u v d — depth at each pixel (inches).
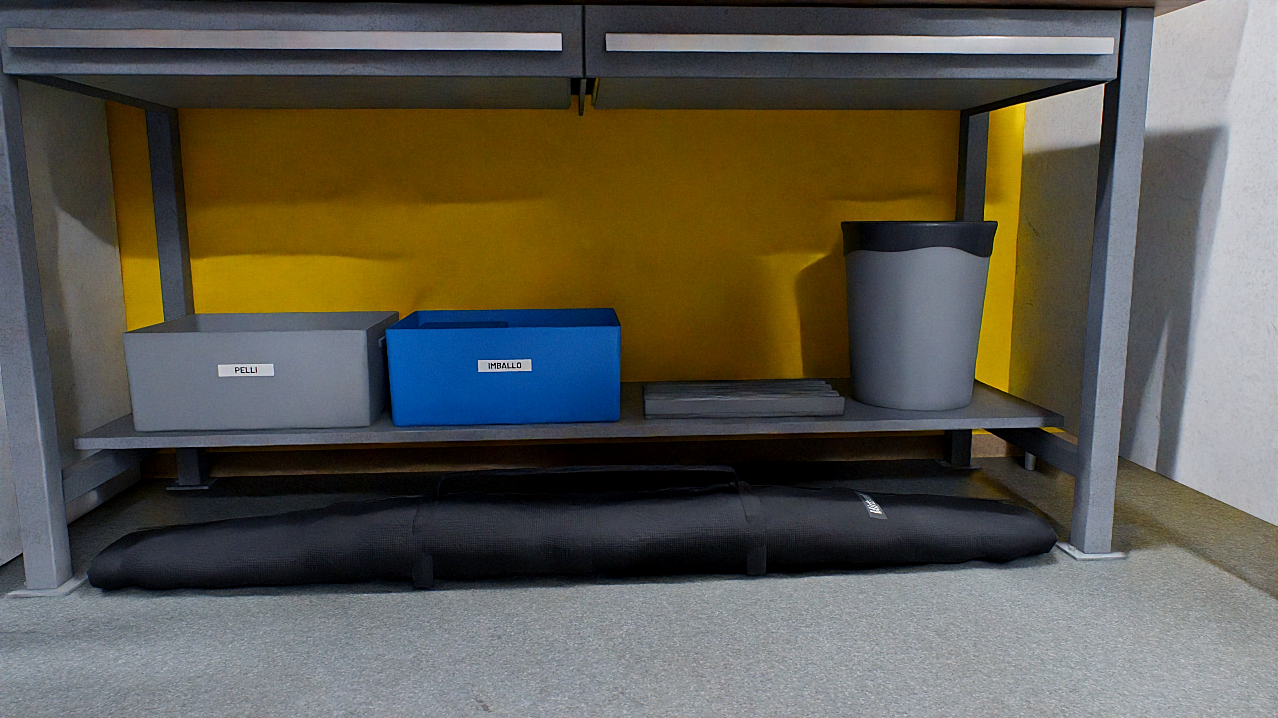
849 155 75.98
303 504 69.01
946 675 43.08
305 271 74.28
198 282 73.80
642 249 75.98
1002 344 79.58
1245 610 49.87
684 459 79.16
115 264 71.52
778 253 76.86
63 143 64.50
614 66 50.62
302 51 49.31
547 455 78.22
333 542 52.37
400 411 60.18
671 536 53.41
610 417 61.30
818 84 56.54
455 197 74.20
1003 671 43.42
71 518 64.72
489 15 49.71
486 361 59.91
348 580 52.80
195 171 72.42
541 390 60.61
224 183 72.72
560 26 50.07
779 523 54.20
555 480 74.83
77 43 47.20
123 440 58.19
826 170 76.04
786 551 54.04
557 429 60.13
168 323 64.72
